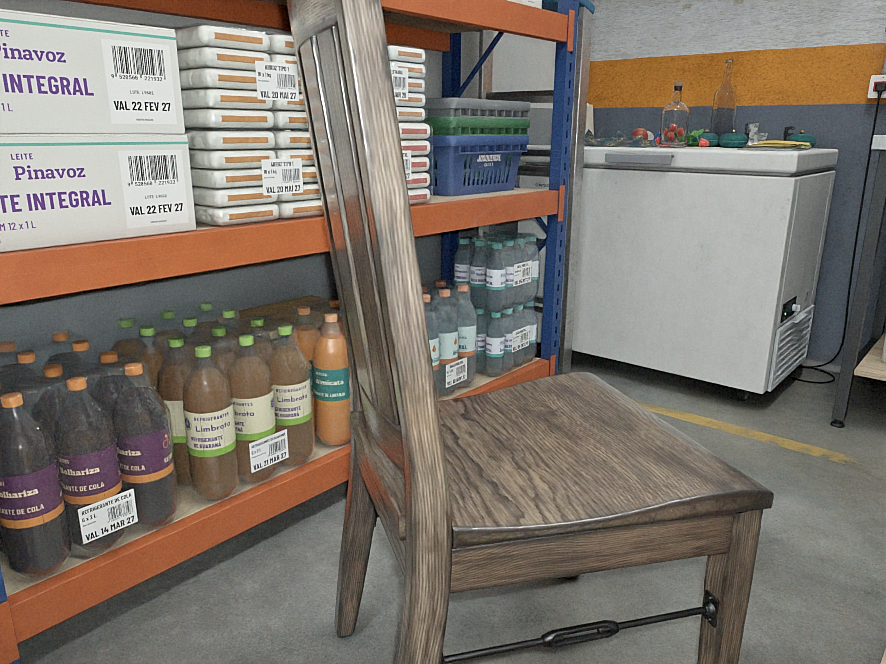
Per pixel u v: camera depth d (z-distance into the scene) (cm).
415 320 73.0
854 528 163.9
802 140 236.7
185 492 150.2
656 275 241.9
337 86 72.5
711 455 100.6
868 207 250.7
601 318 259.6
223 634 128.0
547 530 84.7
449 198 193.3
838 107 250.0
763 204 214.3
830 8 245.2
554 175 221.6
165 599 137.4
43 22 104.0
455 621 131.9
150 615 132.8
